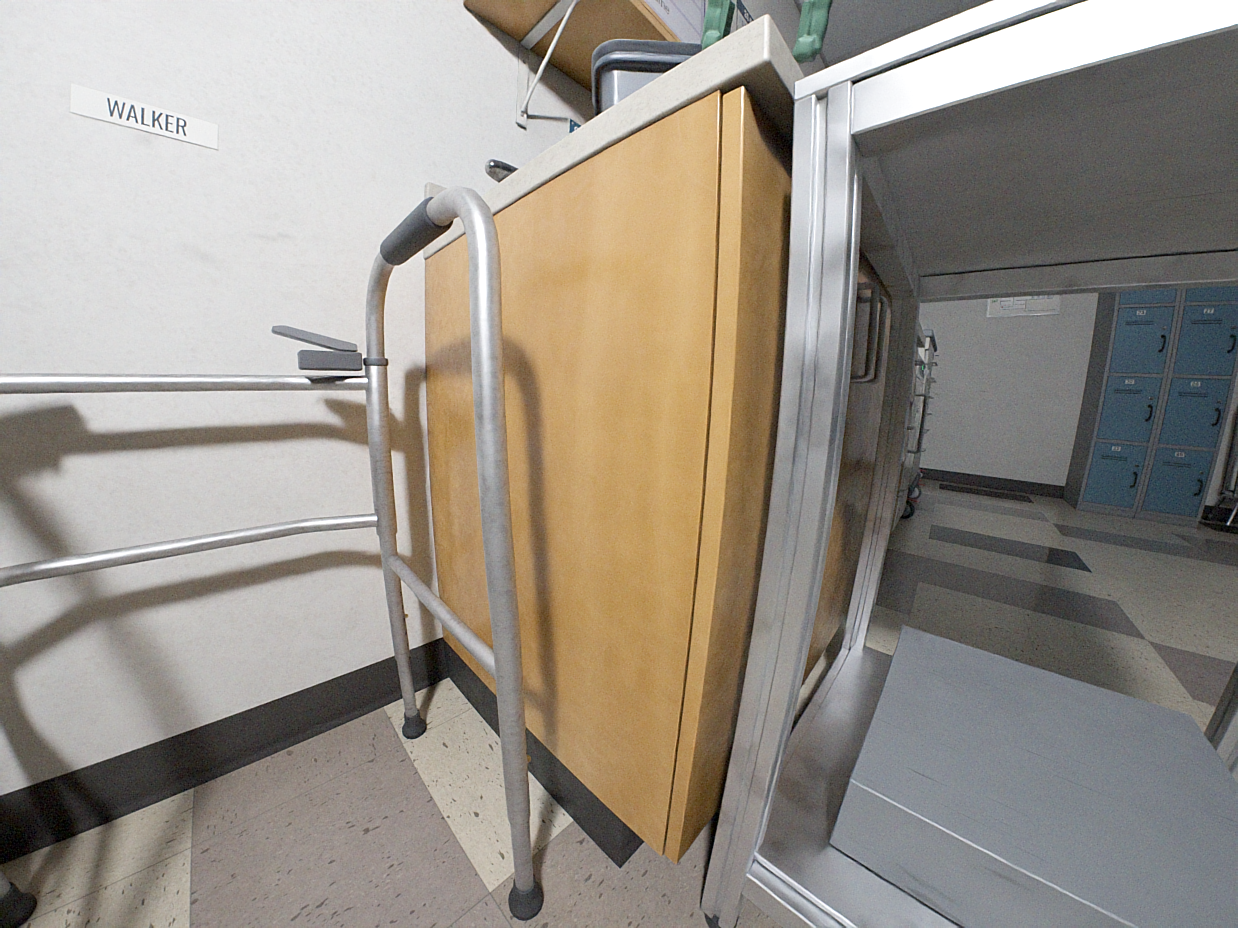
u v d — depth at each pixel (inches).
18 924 11.04
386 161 23.00
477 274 11.24
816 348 10.48
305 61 18.74
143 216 15.53
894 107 8.10
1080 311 91.13
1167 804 10.52
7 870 12.80
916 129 8.31
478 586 24.65
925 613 41.95
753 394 12.32
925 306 118.39
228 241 18.19
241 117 17.39
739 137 10.02
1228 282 13.49
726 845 13.91
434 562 29.95
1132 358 75.45
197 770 19.49
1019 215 13.83
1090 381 88.27
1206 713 23.56
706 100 10.44
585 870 17.52
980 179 11.93
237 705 21.05
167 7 14.20
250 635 21.38
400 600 23.66
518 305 18.23
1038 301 97.22
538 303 17.12
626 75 15.79
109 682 16.56
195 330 17.87
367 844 17.82
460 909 15.41
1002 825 10.92
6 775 13.53
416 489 28.19
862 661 25.91
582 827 19.60
